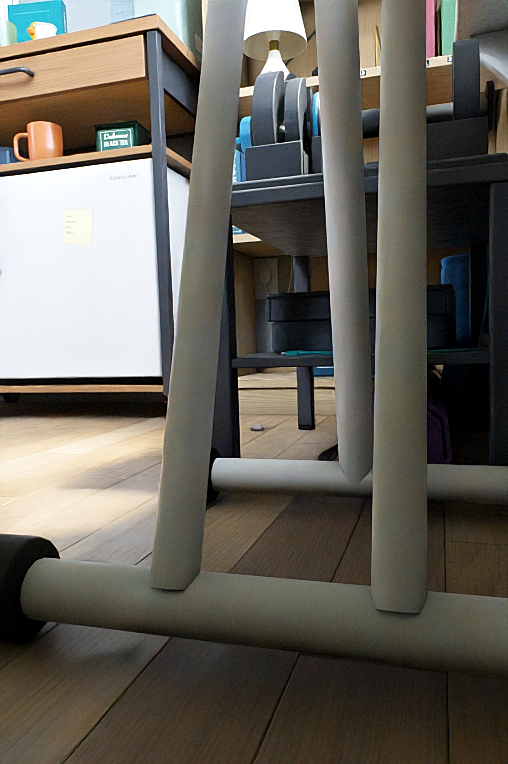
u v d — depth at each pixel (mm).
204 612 333
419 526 314
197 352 372
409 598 304
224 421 740
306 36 1605
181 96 1442
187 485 353
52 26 1370
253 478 659
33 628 381
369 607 312
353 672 335
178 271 1429
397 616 306
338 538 556
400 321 338
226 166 407
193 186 403
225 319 728
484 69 1128
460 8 912
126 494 740
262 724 293
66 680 337
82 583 360
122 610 347
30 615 370
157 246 1305
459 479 598
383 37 395
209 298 382
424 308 346
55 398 1938
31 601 365
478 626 294
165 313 1313
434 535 556
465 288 1139
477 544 529
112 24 1284
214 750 276
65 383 1483
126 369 1363
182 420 362
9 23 1441
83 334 1387
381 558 313
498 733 282
